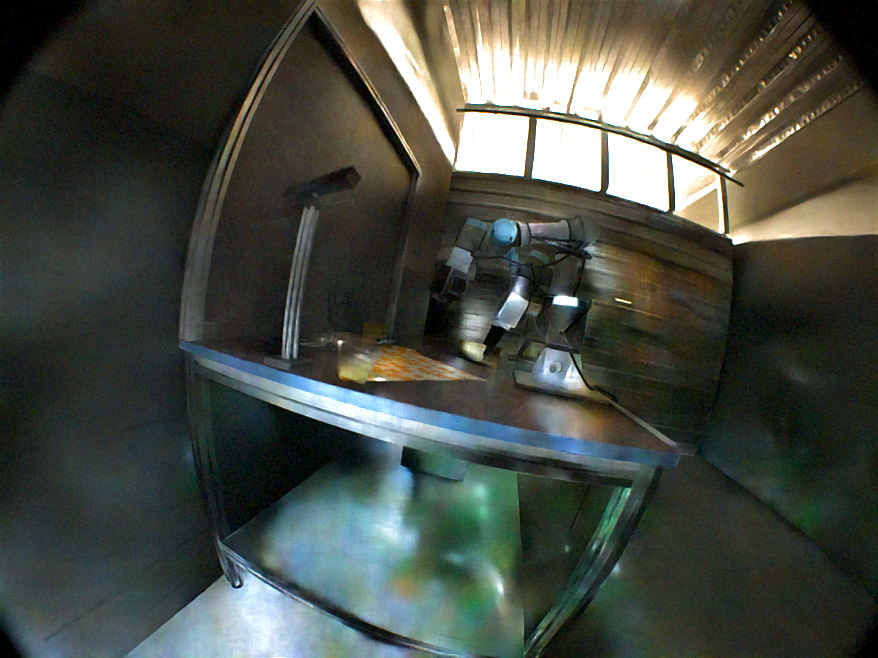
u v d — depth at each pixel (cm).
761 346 156.1
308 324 89.8
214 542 52.7
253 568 49.5
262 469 79.7
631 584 76.2
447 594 55.5
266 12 27.0
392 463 118.8
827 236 68.3
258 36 30.8
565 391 55.0
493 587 58.9
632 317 226.1
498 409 38.1
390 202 126.7
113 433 30.9
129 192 25.6
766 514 101.1
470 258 75.0
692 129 147.2
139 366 36.9
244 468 71.2
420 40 99.6
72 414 22.0
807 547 53.5
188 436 50.8
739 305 189.3
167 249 38.2
